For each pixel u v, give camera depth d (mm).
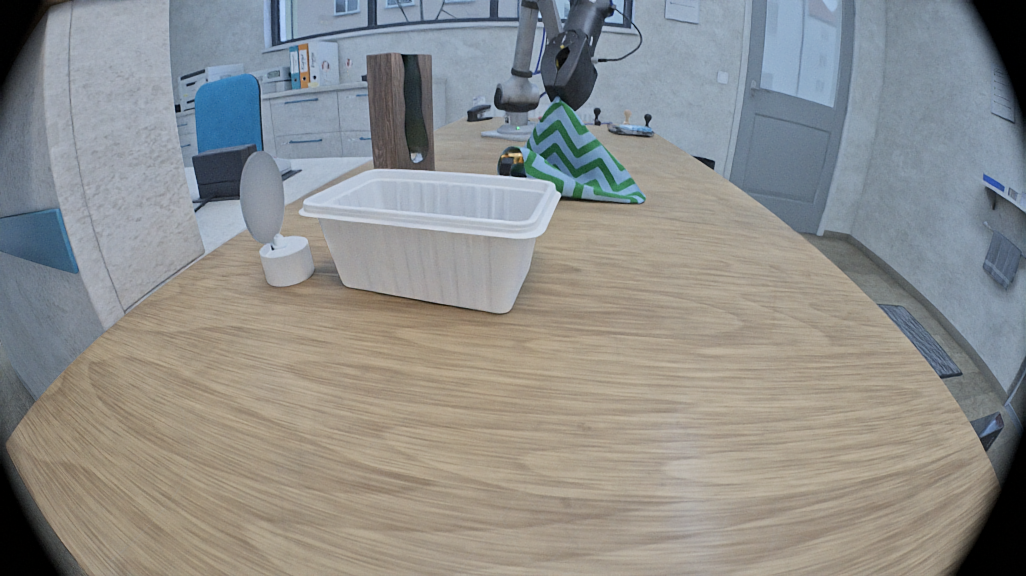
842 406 190
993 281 974
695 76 2243
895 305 1642
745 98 2244
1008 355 776
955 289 1325
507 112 996
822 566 105
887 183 2016
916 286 1713
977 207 1104
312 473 160
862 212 2346
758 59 2094
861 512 122
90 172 203
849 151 2226
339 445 177
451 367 234
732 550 125
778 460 164
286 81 2336
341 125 2186
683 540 134
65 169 174
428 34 2348
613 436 188
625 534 140
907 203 1805
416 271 279
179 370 208
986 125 896
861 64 1884
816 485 145
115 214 240
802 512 134
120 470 130
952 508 92
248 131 1374
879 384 201
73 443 129
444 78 2427
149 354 217
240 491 143
